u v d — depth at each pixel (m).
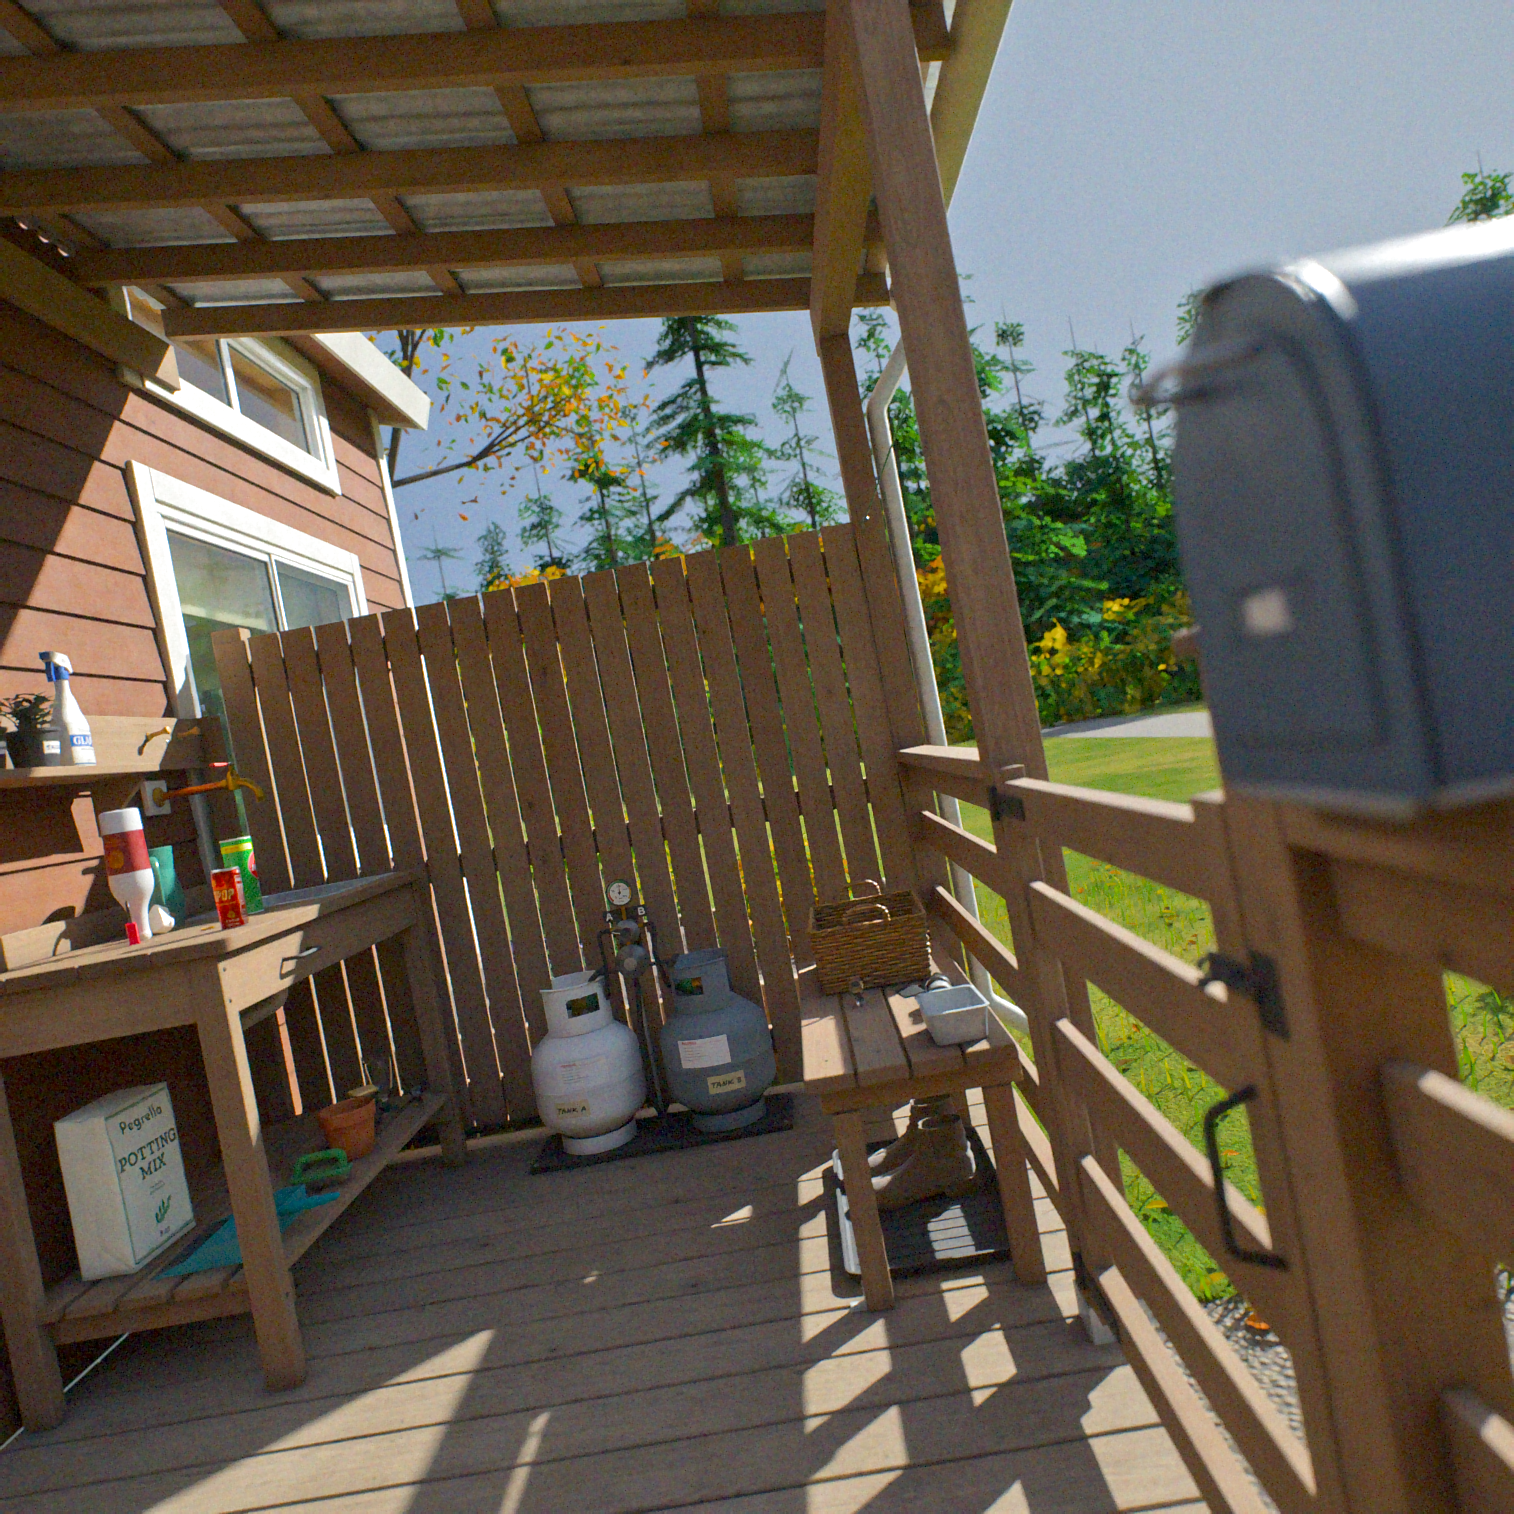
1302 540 0.406
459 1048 3.135
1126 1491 1.355
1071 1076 1.519
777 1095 3.055
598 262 3.075
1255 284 0.410
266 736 3.134
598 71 2.035
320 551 4.165
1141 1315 1.454
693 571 3.093
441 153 2.423
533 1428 1.721
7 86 2.055
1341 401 0.367
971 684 1.682
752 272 3.198
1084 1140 1.587
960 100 2.173
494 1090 3.134
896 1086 1.871
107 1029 1.990
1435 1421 0.693
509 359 13.910
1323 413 0.379
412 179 2.425
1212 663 0.510
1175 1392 1.287
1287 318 0.392
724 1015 2.845
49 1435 1.976
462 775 3.121
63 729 2.328
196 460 3.386
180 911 2.483
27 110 2.089
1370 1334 0.696
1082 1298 1.695
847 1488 1.453
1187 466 0.496
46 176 2.447
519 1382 1.862
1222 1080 0.907
